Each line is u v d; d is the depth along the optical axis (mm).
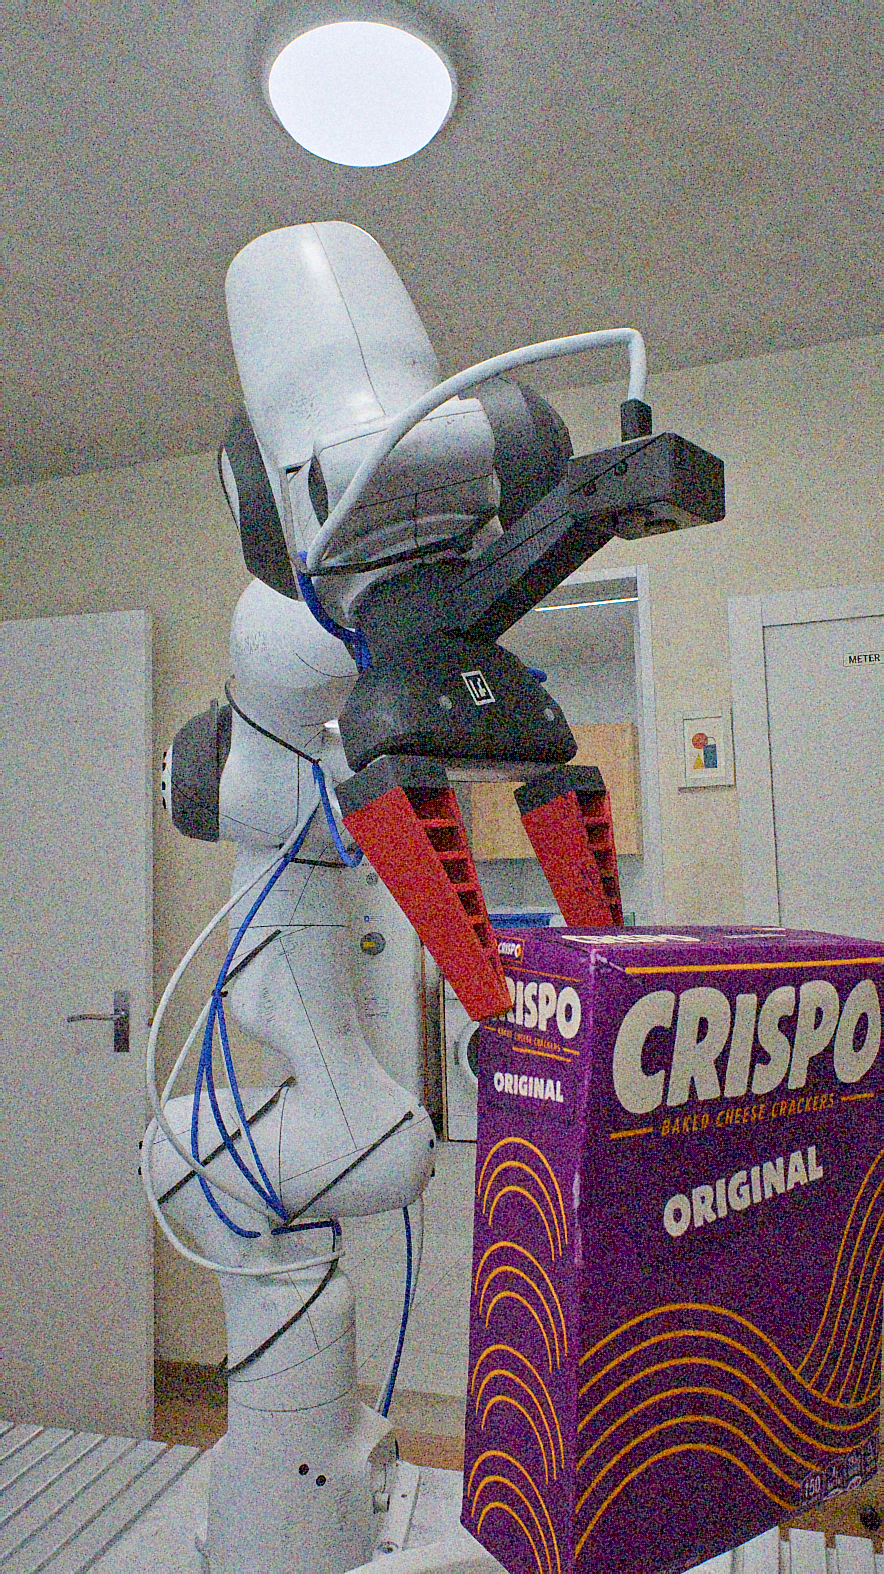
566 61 1622
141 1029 2663
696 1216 369
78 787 2755
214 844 2918
